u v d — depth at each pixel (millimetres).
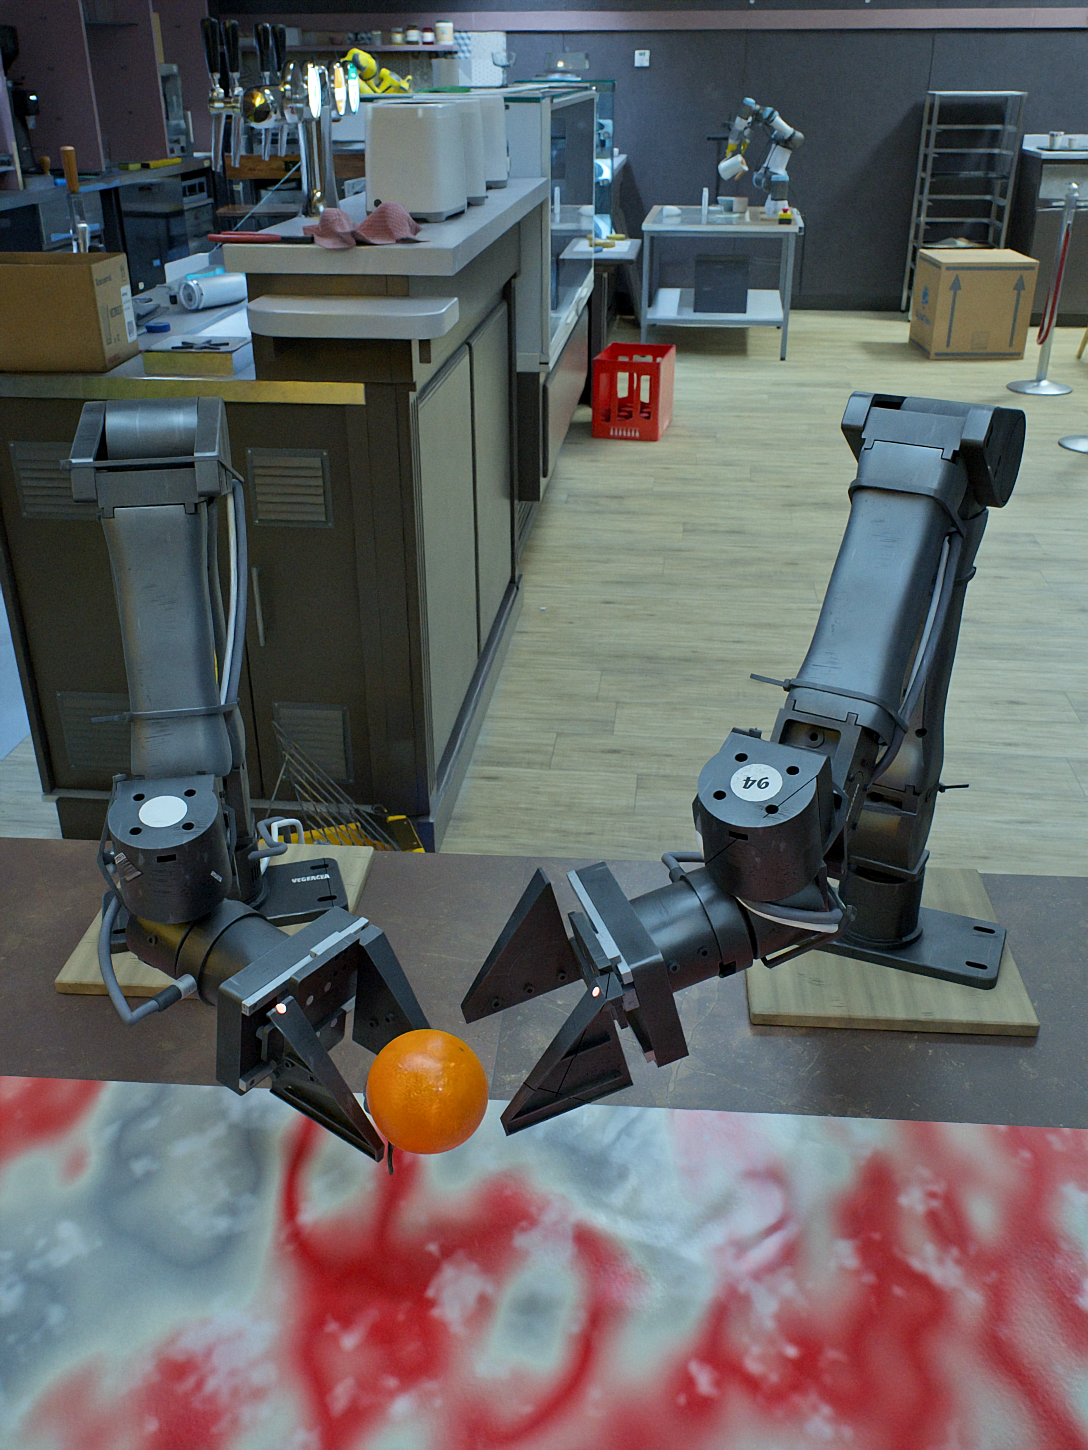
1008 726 3271
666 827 2844
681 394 6555
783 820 647
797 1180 805
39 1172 813
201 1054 911
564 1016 946
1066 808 2911
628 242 5607
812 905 710
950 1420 663
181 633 801
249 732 2678
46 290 2318
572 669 3586
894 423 777
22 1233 771
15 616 2592
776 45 8090
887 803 919
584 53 8227
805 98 8204
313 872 1074
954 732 3243
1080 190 7802
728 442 5725
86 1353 699
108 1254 757
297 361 2273
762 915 697
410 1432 658
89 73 5526
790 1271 745
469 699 3189
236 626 876
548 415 3839
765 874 671
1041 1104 865
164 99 6662
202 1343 704
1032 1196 794
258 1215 782
